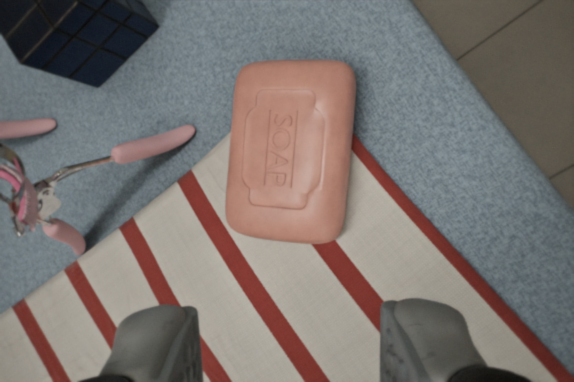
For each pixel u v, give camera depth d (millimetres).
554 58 1015
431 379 72
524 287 234
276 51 279
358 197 260
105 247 318
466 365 74
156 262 303
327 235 242
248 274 283
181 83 301
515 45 1039
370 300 258
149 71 309
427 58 250
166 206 302
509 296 236
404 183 253
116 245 315
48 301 333
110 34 288
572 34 1006
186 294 294
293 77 244
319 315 267
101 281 318
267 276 278
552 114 1014
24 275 342
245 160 253
